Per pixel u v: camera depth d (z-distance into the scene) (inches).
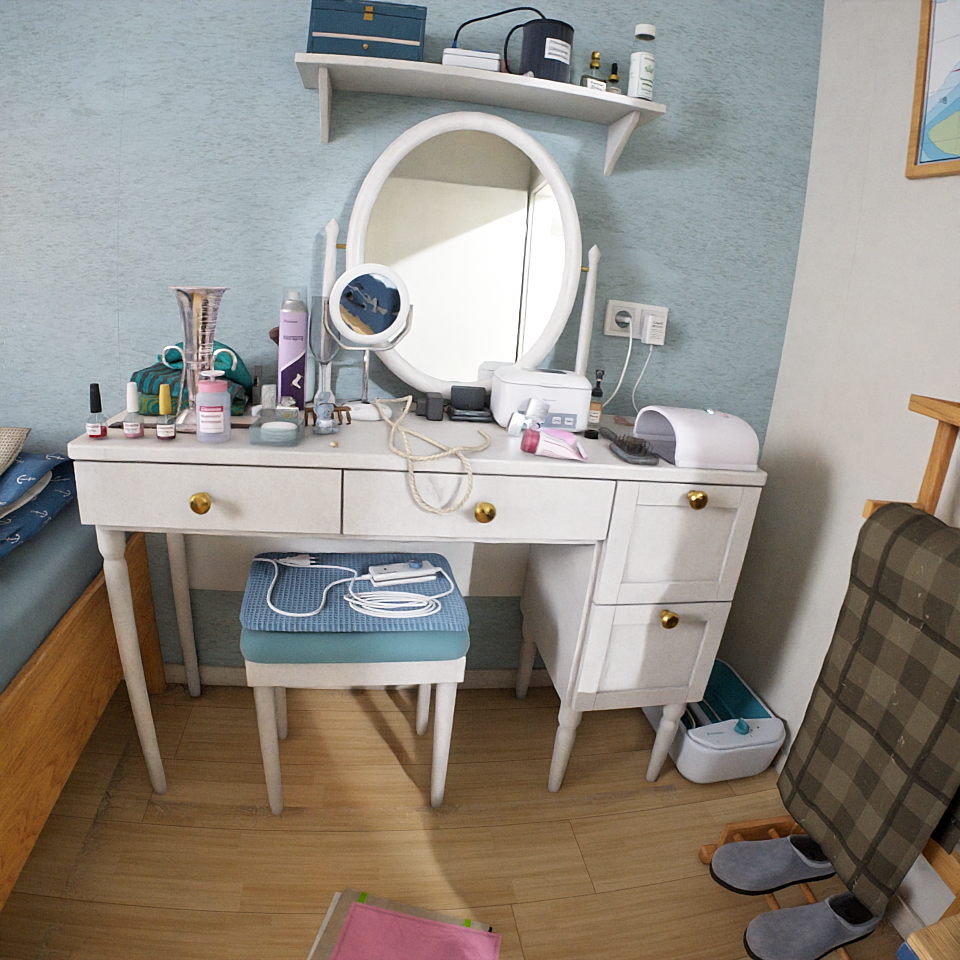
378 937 34.45
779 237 51.23
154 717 51.81
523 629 58.59
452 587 44.18
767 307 53.44
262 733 40.37
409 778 49.29
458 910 37.25
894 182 39.31
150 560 52.78
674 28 43.45
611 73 42.48
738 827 40.81
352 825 43.66
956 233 34.19
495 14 39.43
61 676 34.53
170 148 41.45
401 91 41.82
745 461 39.38
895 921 34.69
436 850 42.20
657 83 45.05
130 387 33.21
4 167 39.23
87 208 41.80
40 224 41.44
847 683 30.79
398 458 35.31
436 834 43.71
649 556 40.81
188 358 35.80
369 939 34.23
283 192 44.21
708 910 37.56
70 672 35.86
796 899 37.99
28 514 37.40
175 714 52.73
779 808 47.23
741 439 39.20
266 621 37.56
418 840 42.97
